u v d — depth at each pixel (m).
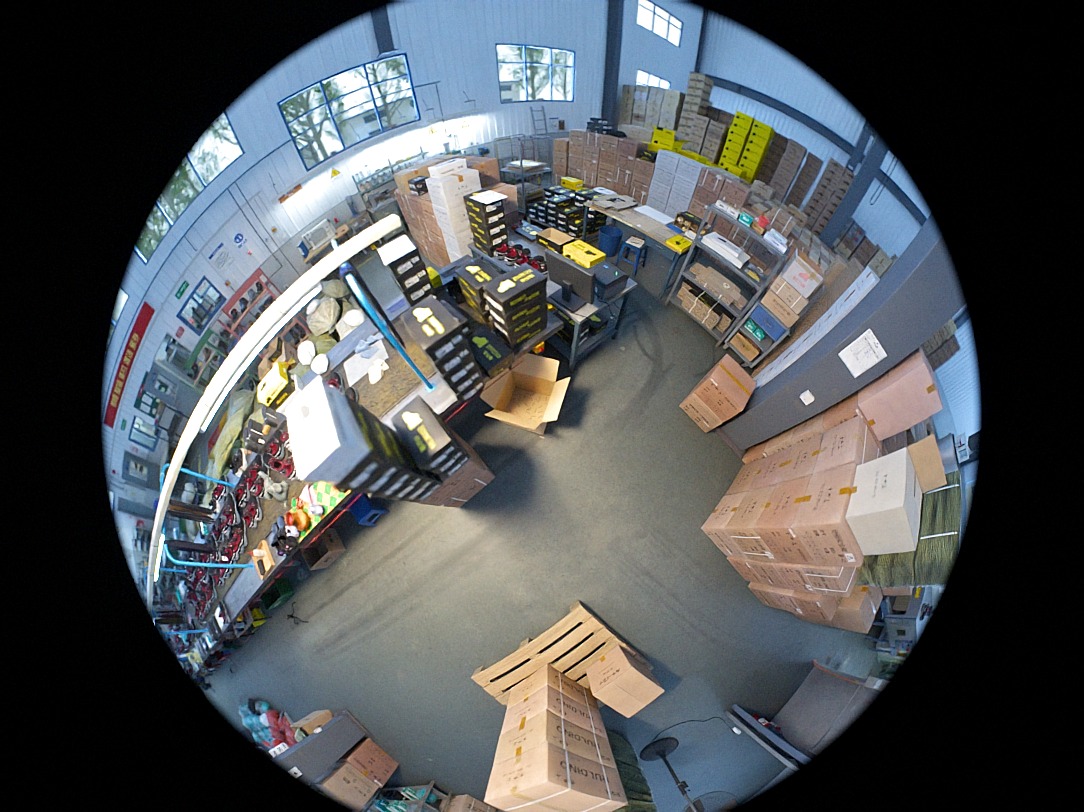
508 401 2.400
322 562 1.650
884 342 0.496
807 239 2.088
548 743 0.556
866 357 0.651
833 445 0.944
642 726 1.111
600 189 2.997
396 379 1.703
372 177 2.770
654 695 0.981
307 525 1.240
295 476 1.360
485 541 1.967
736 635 1.440
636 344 2.669
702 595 1.679
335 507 1.361
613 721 1.185
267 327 0.728
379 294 3.178
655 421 2.331
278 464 1.378
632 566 1.850
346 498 1.404
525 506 2.077
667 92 2.478
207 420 0.608
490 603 1.757
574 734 0.685
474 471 1.659
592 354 2.621
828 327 1.020
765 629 1.392
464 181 1.687
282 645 1.229
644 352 2.628
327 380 1.677
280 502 1.329
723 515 1.754
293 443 0.587
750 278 1.766
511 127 3.489
